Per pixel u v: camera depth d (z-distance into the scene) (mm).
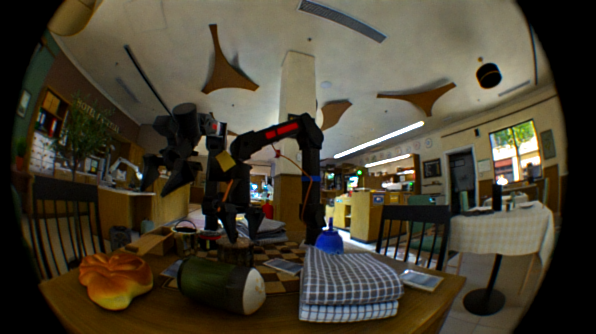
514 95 1132
